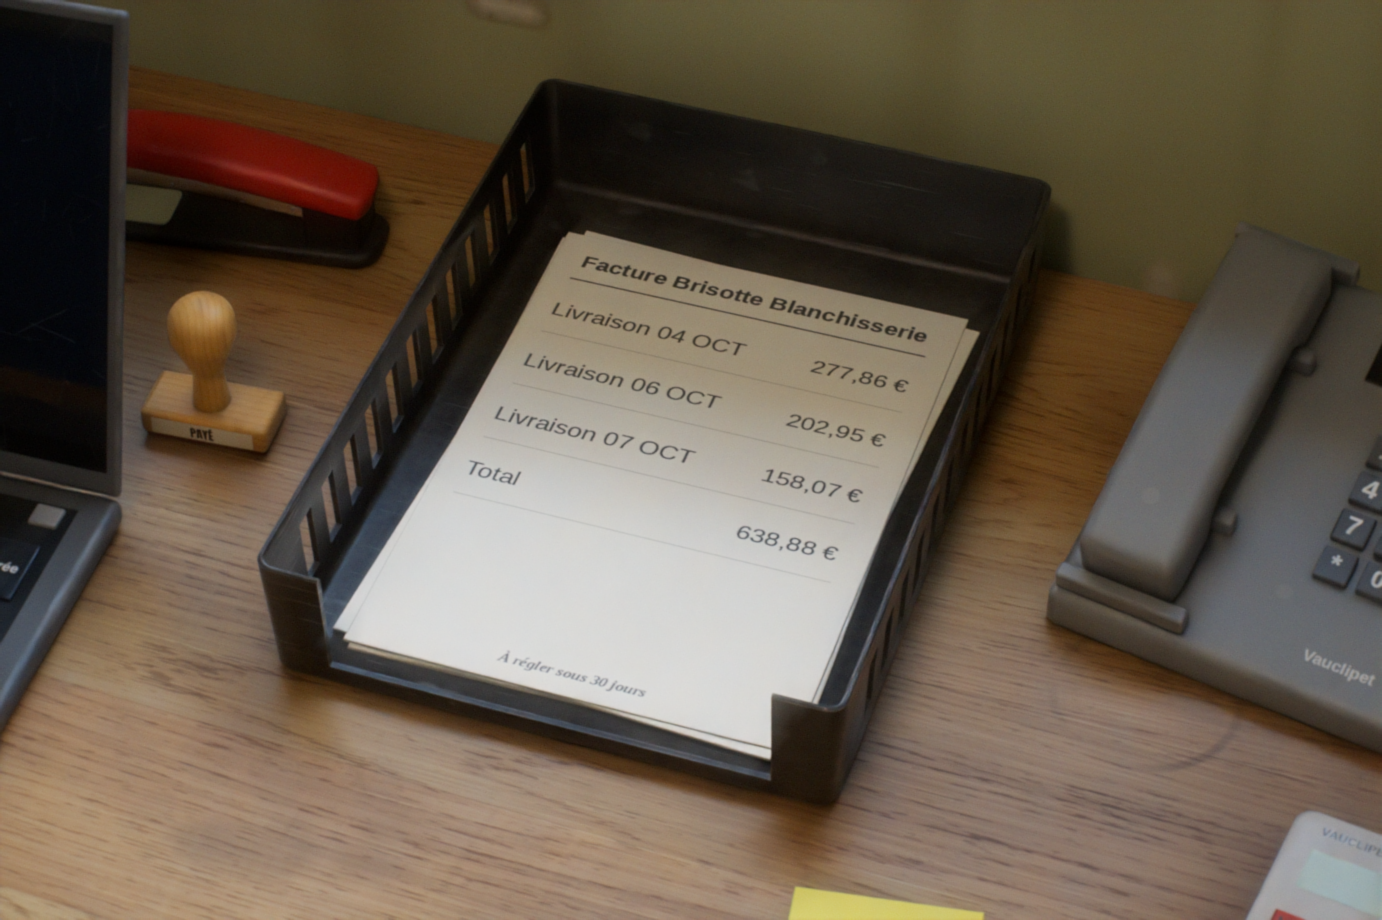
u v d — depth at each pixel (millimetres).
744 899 1303
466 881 1309
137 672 1391
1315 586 1379
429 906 1300
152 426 1488
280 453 1487
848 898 1290
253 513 1460
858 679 1302
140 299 1564
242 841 1324
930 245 1567
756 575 1421
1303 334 1425
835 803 1338
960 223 1553
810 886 1307
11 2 1353
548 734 1360
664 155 1585
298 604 1354
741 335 1532
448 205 1613
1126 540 1369
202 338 1443
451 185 1624
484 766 1353
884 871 1313
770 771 1346
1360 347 1438
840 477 1464
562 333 1533
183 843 1323
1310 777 1346
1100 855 1317
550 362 1519
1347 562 1379
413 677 1383
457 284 1516
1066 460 1482
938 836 1325
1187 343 1407
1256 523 1399
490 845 1323
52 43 1355
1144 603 1375
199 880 1309
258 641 1404
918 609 1416
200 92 1680
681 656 1387
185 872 1312
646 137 1582
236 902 1301
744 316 1541
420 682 1381
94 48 1350
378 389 1442
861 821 1331
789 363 1518
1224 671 1369
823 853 1319
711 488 1459
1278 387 1434
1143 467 1382
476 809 1337
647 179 1598
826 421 1490
